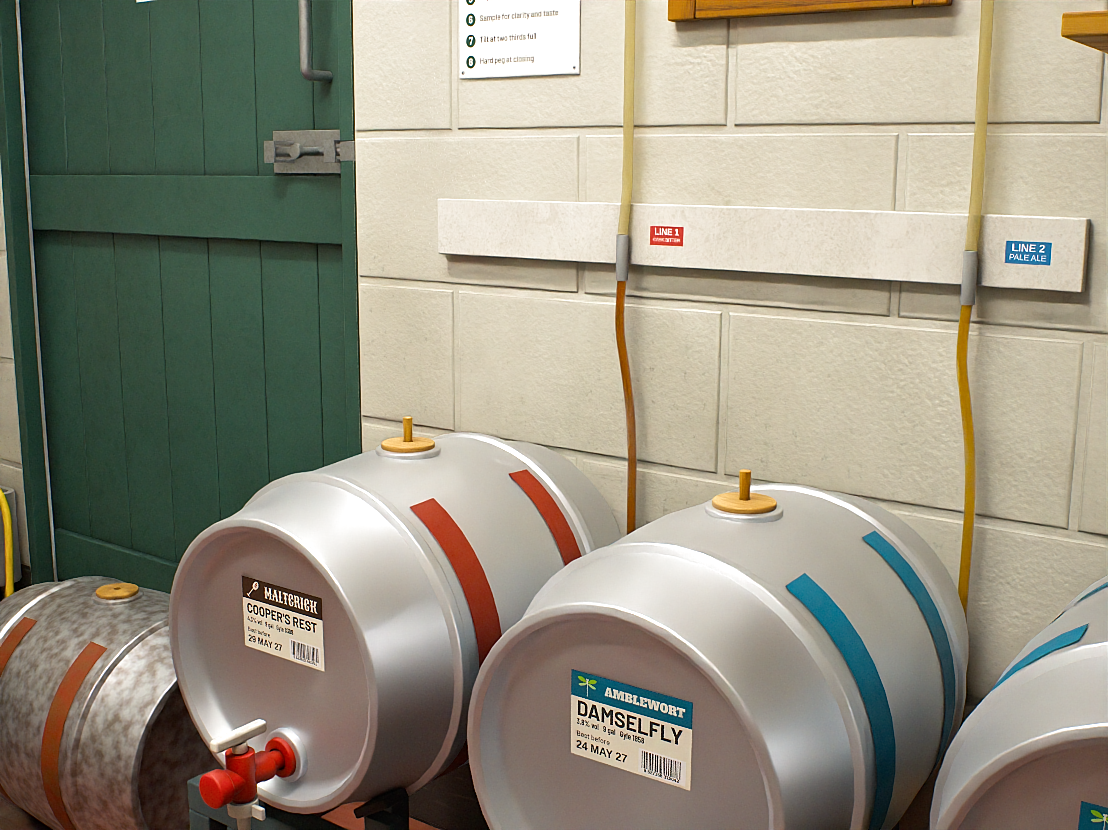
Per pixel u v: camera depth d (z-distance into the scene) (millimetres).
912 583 1289
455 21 1802
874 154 1473
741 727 1080
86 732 1780
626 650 1138
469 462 1545
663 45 1611
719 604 1115
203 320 2307
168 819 1839
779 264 1544
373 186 1937
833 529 1287
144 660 1822
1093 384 1368
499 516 1478
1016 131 1378
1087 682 937
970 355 1444
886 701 1153
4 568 2634
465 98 1809
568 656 1178
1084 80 1326
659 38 1613
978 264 1403
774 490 1399
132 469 2505
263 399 2244
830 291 1532
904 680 1188
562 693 1189
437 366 1917
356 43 1914
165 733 1818
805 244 1520
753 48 1540
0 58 2464
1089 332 1365
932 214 1425
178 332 2355
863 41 1459
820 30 1487
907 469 1509
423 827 2079
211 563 1464
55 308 2577
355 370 2018
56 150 2495
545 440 1818
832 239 1499
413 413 1960
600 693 1162
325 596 1361
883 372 1508
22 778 1852
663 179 1642
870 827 1145
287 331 2181
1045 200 1369
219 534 1408
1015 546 1446
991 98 1385
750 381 1613
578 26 1677
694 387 1662
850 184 1496
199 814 1604
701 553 1164
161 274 2359
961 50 1396
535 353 1805
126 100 2343
